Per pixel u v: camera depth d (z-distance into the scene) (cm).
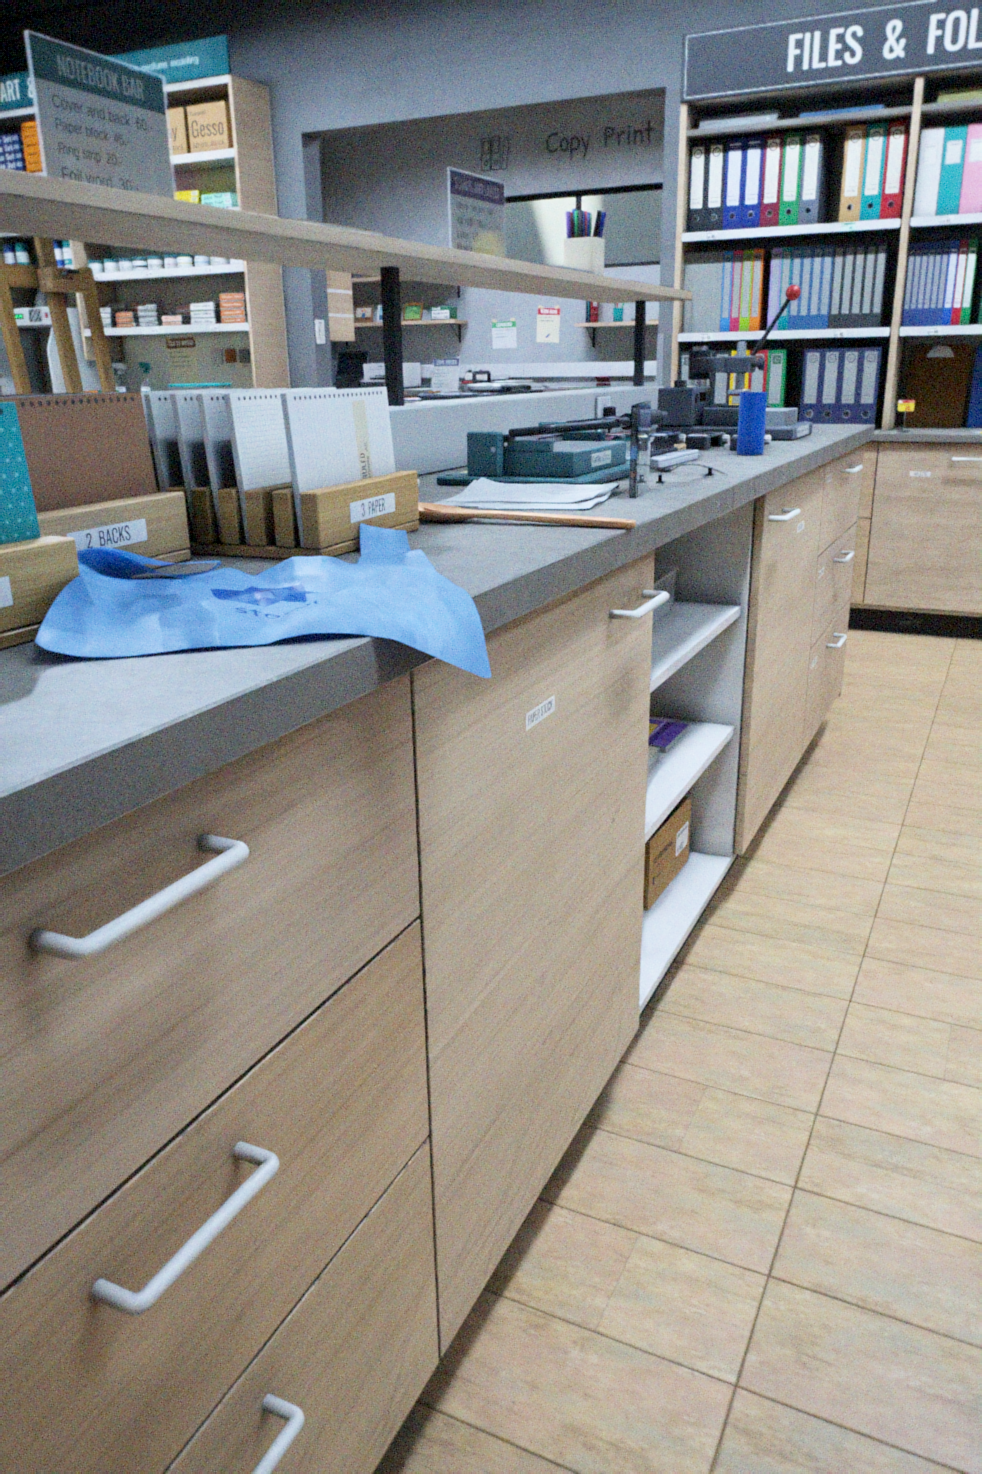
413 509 123.4
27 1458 58.7
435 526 127.8
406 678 85.6
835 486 268.7
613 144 780.6
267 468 111.1
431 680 89.4
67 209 109.7
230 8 539.1
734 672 208.3
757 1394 118.9
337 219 892.2
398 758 86.0
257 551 108.2
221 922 68.1
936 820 264.7
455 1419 116.7
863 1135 158.0
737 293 448.9
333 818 78.5
